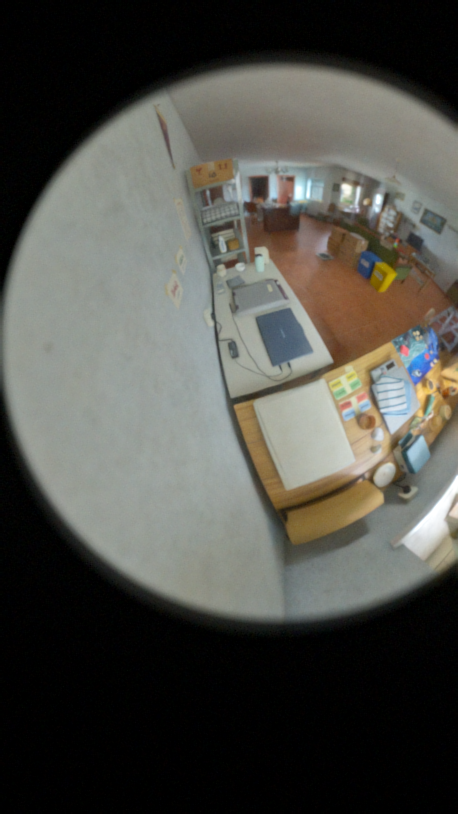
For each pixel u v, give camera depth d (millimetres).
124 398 136
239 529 174
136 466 93
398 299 2221
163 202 292
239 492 327
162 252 348
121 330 164
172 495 114
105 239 96
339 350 1699
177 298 465
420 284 2211
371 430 576
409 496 240
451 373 581
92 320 95
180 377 364
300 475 471
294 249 2947
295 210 2963
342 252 2633
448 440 373
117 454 75
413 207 2091
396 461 457
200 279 882
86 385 70
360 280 2414
